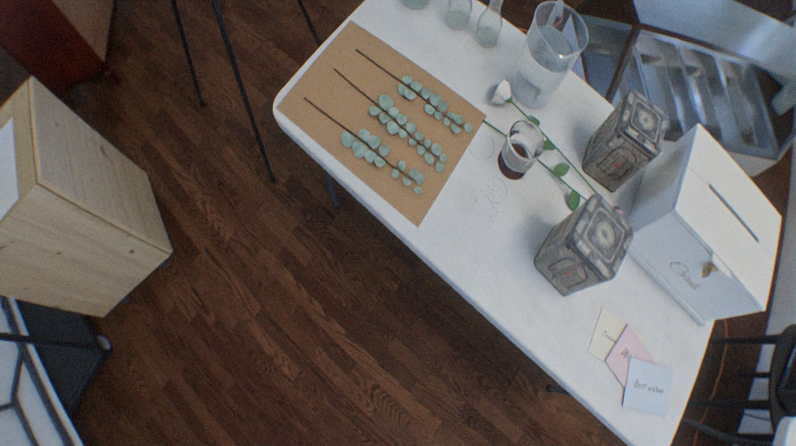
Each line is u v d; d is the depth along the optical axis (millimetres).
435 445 1300
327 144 821
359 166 807
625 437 649
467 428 1318
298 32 1830
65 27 1299
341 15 1863
